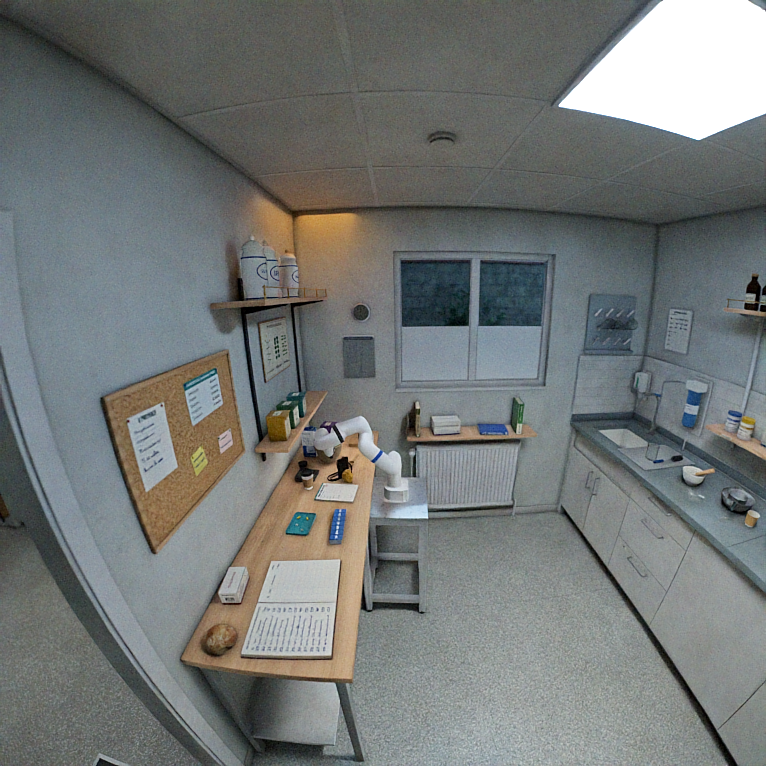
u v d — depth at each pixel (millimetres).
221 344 1190
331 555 1239
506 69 653
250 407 1444
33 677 1036
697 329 1789
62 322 517
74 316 546
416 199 1881
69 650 1279
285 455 1899
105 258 620
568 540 2349
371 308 2222
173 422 877
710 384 1678
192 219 960
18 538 2023
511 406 2440
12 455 419
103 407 626
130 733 973
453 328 2324
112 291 651
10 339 395
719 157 868
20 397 417
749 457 1390
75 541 507
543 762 975
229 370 1227
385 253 2119
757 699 692
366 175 1456
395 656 1555
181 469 902
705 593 1122
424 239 2095
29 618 1374
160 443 813
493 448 2437
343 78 704
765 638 762
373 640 1651
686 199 1404
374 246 2105
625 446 2376
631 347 2315
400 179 1524
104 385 636
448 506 2583
